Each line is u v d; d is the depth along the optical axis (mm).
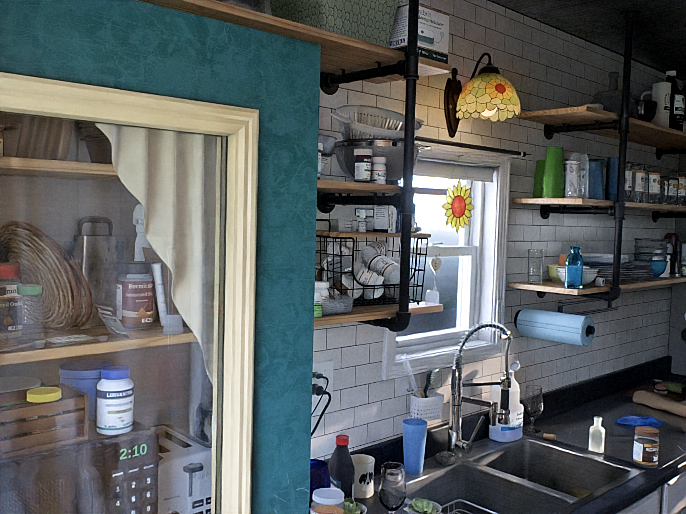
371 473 2056
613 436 2693
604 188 2688
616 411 3049
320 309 1658
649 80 3490
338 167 2053
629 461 2421
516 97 2205
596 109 2508
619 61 3252
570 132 2979
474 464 2342
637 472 2310
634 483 2218
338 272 1802
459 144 2338
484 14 2500
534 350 2890
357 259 2133
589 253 3026
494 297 2648
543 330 2654
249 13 1449
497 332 2641
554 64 2853
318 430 2065
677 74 3669
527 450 2627
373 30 1768
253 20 1463
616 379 3398
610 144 3245
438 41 1902
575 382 3158
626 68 2596
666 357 3825
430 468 2293
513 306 2759
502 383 2443
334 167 2041
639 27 2804
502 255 2654
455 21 2388
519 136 2709
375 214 1909
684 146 3500
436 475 2264
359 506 1811
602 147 3190
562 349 3054
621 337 3459
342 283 1853
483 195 2666
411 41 1754
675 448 2570
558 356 3033
